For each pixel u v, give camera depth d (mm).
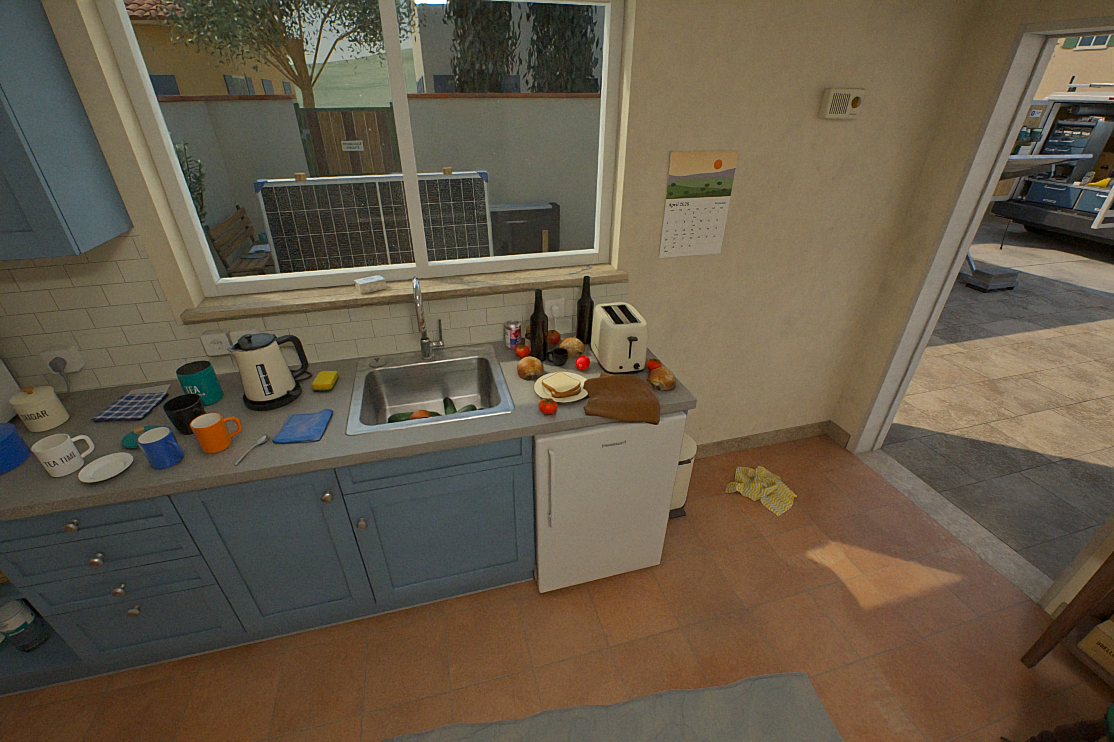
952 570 2084
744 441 2771
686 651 1785
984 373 3586
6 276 1459
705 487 2539
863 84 1898
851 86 1889
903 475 2615
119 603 1474
